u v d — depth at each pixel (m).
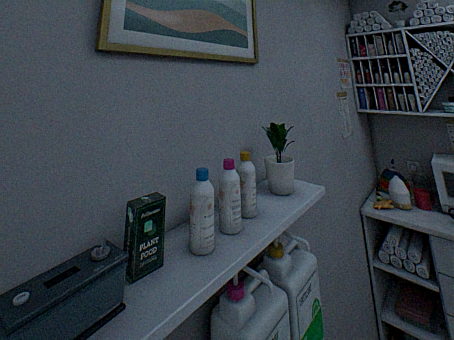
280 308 0.654
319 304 0.786
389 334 1.506
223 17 0.939
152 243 0.501
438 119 1.867
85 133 0.534
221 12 0.936
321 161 1.339
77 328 0.355
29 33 0.496
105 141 0.561
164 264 0.510
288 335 0.652
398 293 1.605
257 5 1.162
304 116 1.295
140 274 0.474
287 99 1.199
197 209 0.558
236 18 0.999
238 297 0.617
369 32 2.010
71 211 0.490
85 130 0.535
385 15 2.225
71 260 0.415
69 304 0.353
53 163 0.484
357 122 1.925
